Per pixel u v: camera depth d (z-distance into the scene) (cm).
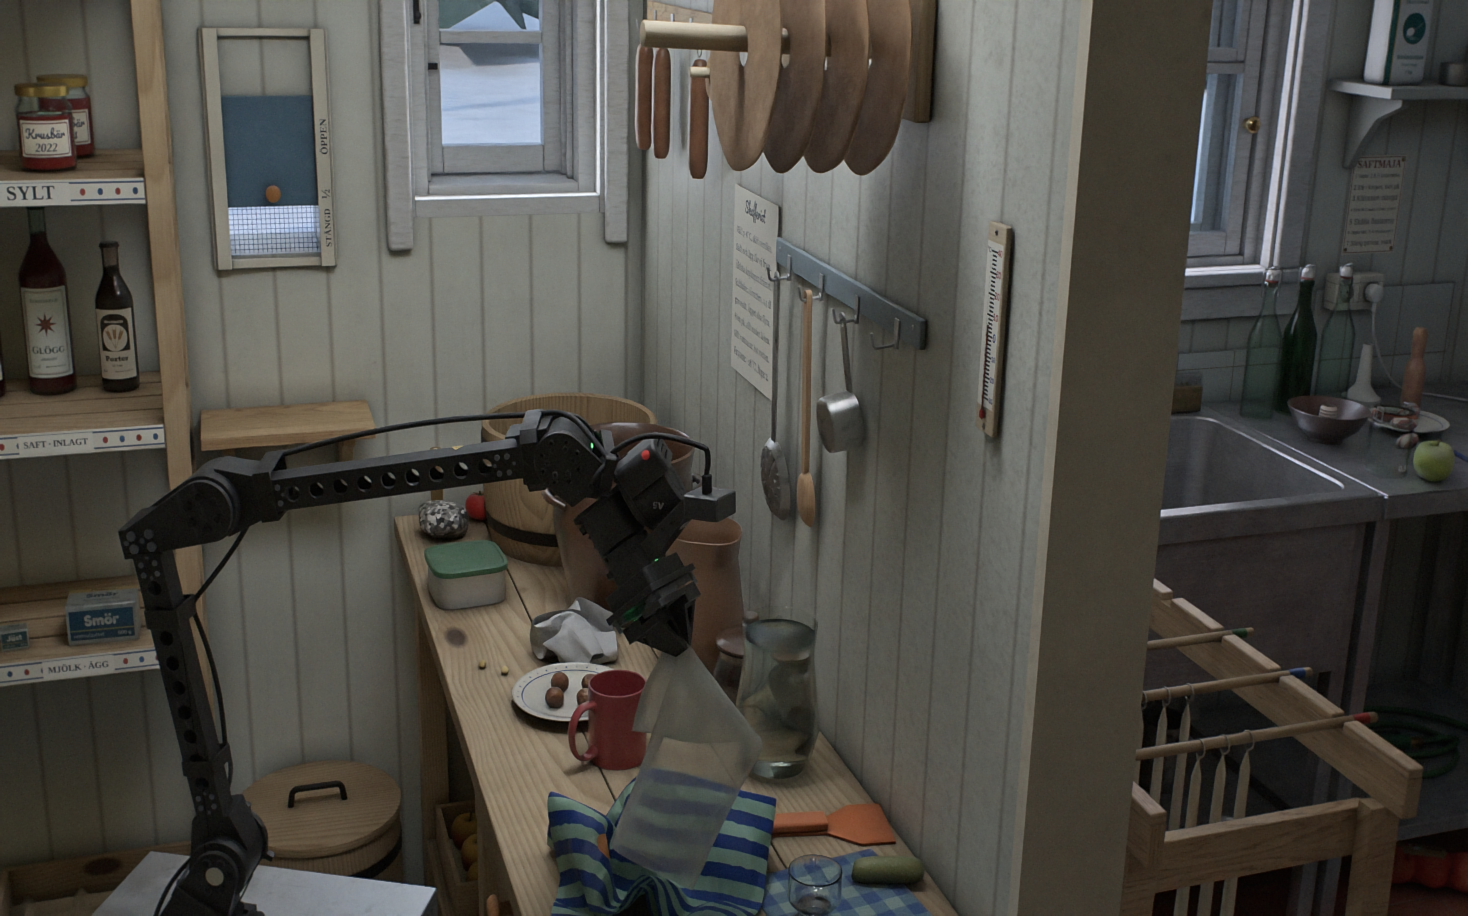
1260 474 326.0
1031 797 161.6
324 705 304.5
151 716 293.9
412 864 319.9
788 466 228.8
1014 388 161.3
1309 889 322.1
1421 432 330.5
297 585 296.3
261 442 270.0
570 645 235.9
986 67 162.6
